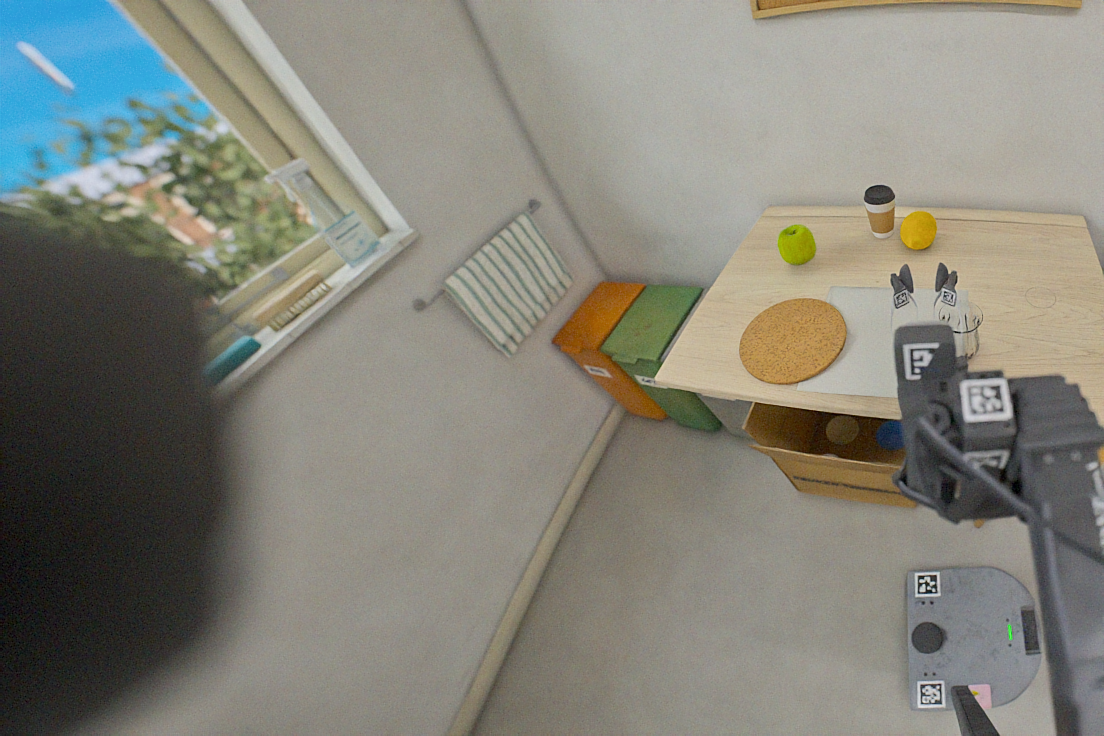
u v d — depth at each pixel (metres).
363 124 0.458
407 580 0.515
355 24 0.392
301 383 0.377
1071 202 0.906
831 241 0.880
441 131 0.638
